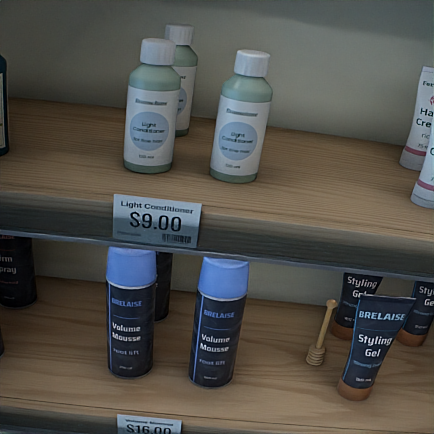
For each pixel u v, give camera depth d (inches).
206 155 22.65
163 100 18.56
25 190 17.50
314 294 34.14
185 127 23.92
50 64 24.67
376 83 26.47
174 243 18.83
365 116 27.49
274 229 18.91
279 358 29.78
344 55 25.54
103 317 29.90
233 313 24.31
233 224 18.69
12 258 27.08
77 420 24.27
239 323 25.13
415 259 20.02
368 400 28.26
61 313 29.50
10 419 24.04
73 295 31.01
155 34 24.29
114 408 24.70
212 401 26.25
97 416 24.17
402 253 19.83
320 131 27.84
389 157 26.49
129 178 19.56
